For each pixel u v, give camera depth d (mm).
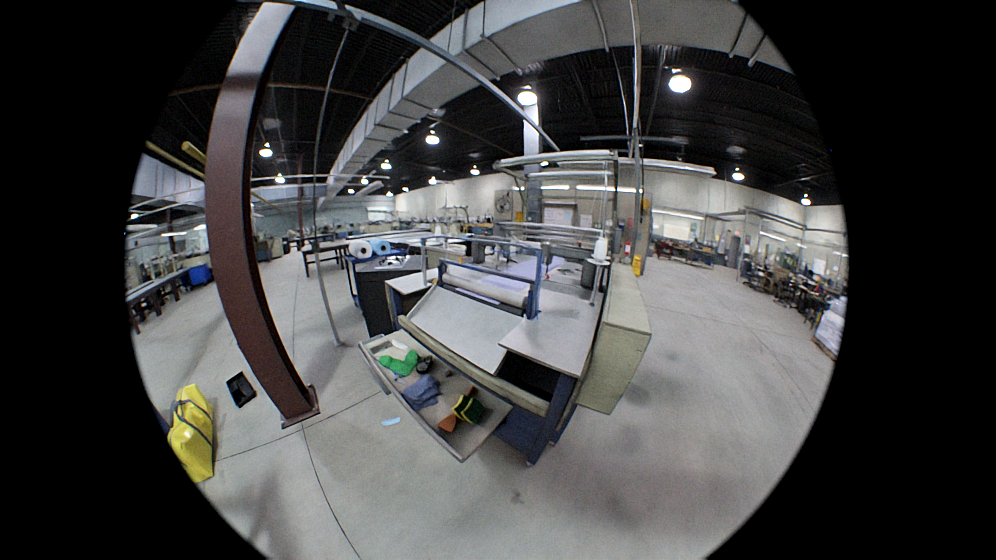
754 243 4376
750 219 4383
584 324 750
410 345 1031
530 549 247
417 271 1585
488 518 430
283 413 629
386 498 456
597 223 5191
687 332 1718
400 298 1304
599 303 947
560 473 653
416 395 648
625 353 492
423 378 759
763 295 2018
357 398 1091
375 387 1247
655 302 2774
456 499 530
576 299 1012
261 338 597
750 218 4371
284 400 662
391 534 266
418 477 628
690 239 7784
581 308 900
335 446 653
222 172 300
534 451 680
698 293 2956
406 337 1104
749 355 809
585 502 441
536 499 519
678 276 4400
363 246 2197
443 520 403
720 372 886
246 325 519
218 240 360
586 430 912
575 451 777
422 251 1134
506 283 1262
